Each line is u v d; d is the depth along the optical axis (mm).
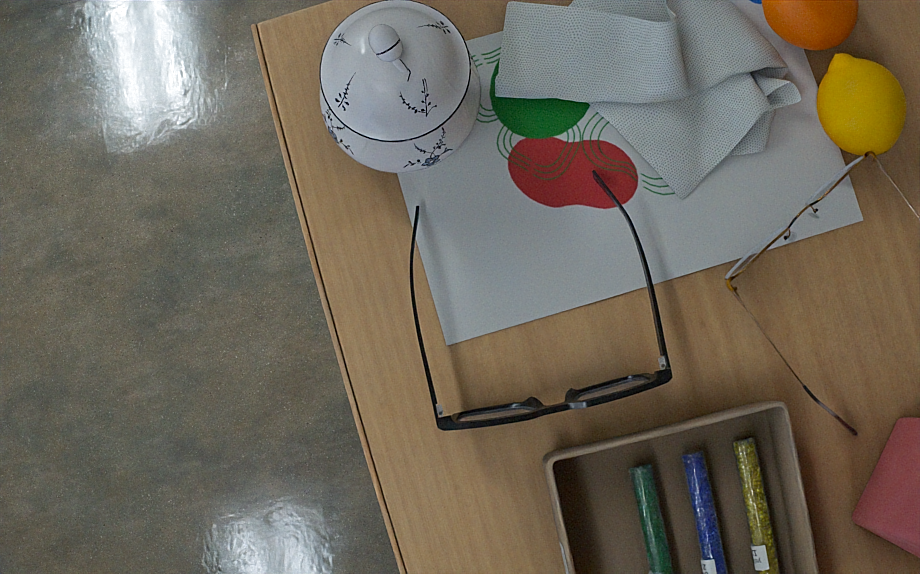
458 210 629
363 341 622
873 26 643
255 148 1555
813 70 639
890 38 642
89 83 1569
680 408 616
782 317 622
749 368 619
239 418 1511
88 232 1543
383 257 627
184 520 1495
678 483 608
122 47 1575
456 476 613
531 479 612
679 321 622
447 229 628
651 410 616
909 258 625
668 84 609
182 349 1522
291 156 634
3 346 1524
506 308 622
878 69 581
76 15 1583
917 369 618
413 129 549
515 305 623
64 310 1530
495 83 636
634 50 615
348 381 619
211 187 1549
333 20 644
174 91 1566
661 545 590
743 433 611
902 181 631
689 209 628
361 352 621
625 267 625
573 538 605
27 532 1492
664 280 624
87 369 1520
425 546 608
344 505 1497
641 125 625
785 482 594
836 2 596
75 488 1500
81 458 1505
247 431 1509
